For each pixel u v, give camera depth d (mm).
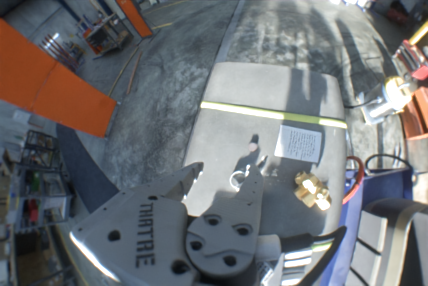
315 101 305
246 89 358
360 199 216
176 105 1287
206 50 1606
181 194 64
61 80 590
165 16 2673
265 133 293
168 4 3297
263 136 290
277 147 271
